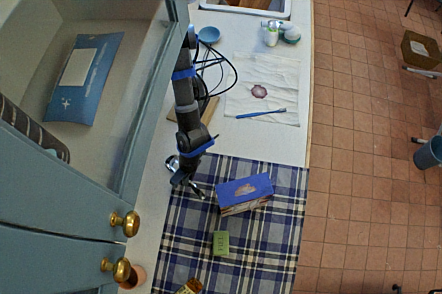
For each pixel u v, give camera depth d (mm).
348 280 1587
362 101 2050
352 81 2117
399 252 1626
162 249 861
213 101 1031
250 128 1006
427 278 1531
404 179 1814
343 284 1580
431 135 1932
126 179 355
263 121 1014
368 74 2143
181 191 930
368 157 1886
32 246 172
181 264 843
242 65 1103
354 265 1622
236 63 1106
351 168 1862
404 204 1747
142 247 865
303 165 952
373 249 1650
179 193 927
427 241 1634
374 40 2283
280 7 1520
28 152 164
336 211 1760
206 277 827
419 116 1997
